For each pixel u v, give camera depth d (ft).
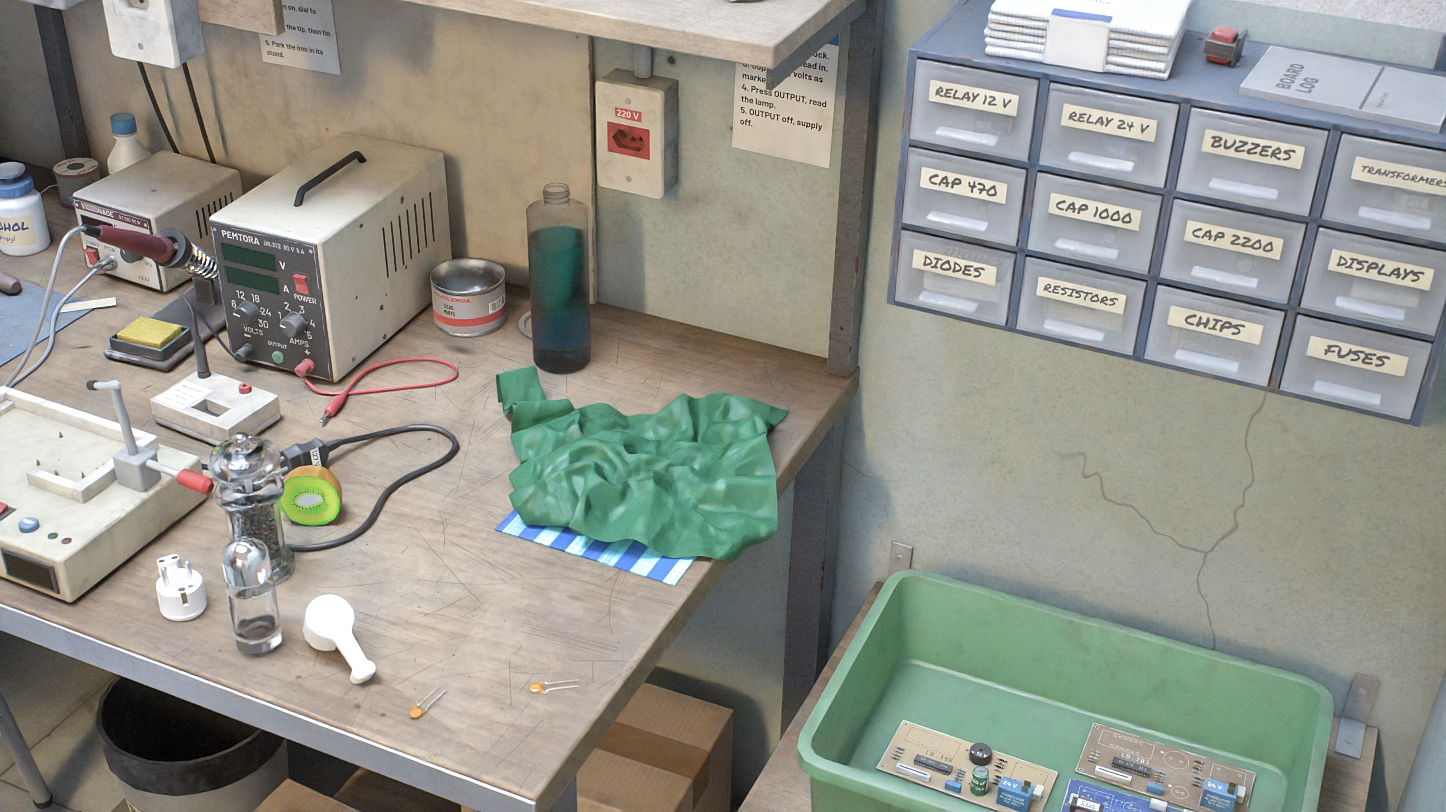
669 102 5.351
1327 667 5.424
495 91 5.659
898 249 4.735
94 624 4.407
